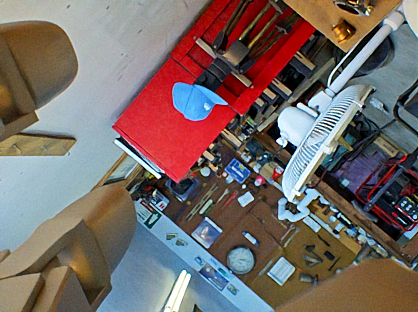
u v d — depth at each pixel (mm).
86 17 1296
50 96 123
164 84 2145
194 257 5807
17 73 113
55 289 106
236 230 5760
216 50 1870
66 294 107
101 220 137
